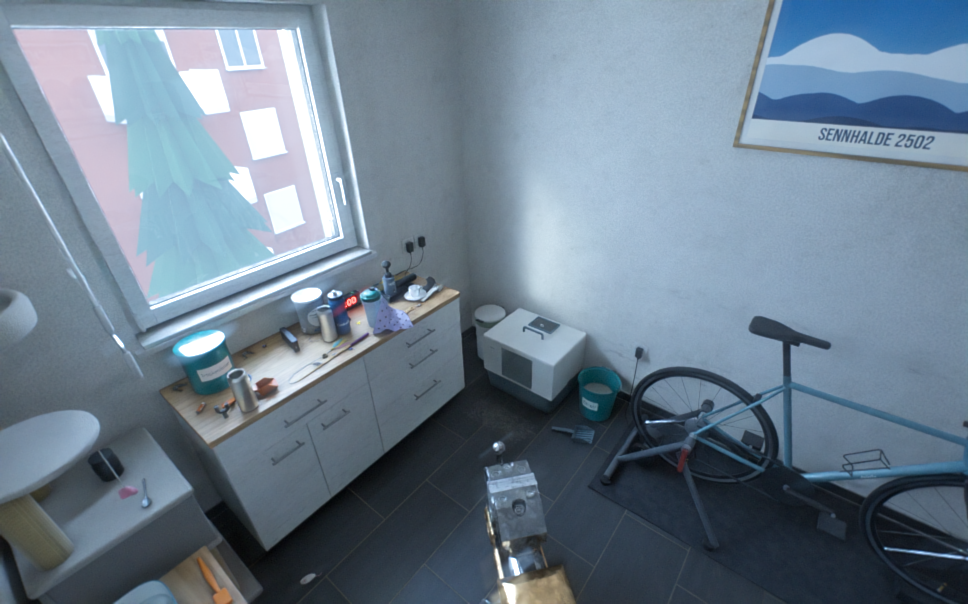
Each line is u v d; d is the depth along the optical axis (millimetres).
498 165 2663
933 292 1658
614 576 1898
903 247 1657
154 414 1812
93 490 1496
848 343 1905
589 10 1986
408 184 2517
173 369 1817
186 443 1954
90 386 1609
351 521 2138
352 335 2103
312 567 1953
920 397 1825
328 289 2303
